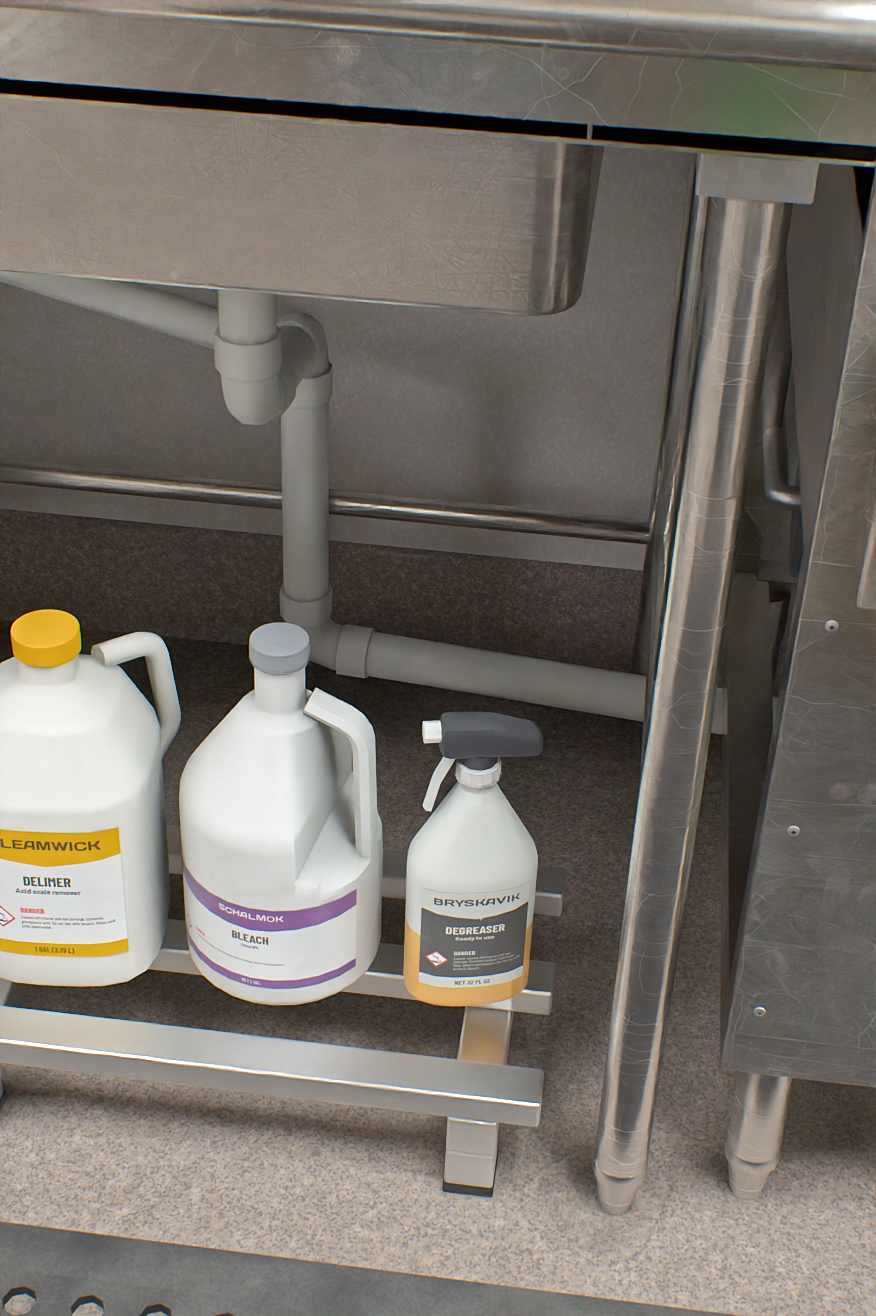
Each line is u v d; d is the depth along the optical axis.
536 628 2.015
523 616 2.009
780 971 1.291
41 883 1.410
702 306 1.025
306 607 1.799
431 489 1.944
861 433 1.053
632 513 1.931
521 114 0.945
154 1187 1.463
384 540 1.986
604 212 1.751
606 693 1.798
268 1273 1.395
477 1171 1.451
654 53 0.897
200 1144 1.499
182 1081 1.434
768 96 0.924
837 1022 1.312
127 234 1.108
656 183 1.729
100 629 2.077
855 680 1.147
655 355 1.827
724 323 1.017
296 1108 1.533
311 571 1.780
